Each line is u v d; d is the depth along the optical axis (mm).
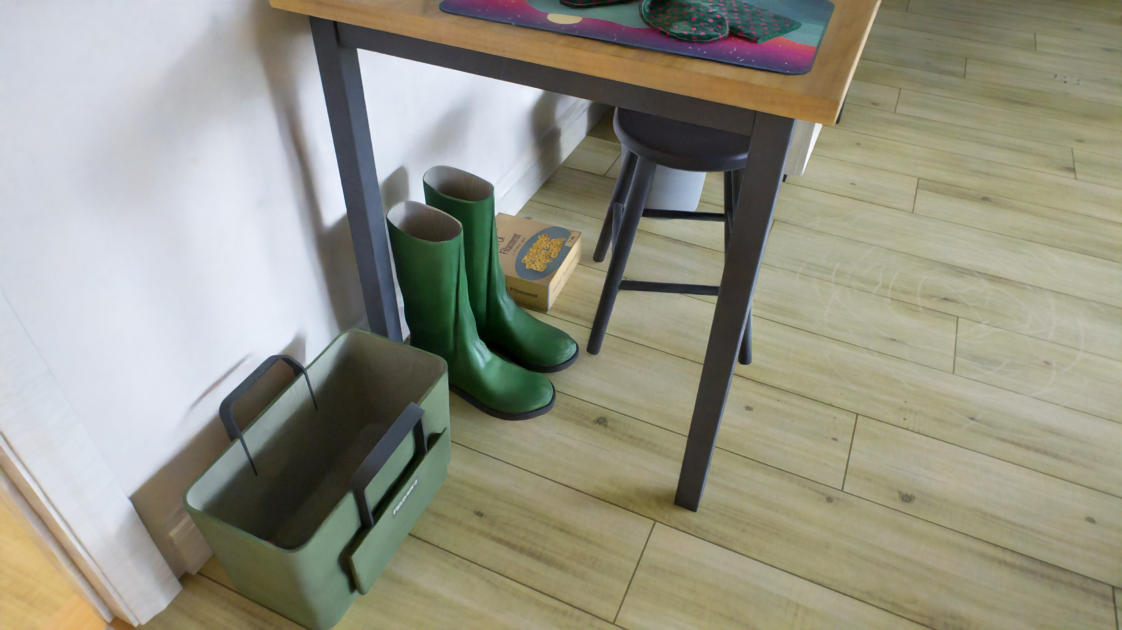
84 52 768
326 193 1196
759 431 1385
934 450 1362
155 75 851
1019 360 1543
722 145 1272
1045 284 1734
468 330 1336
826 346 1560
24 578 1134
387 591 1133
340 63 985
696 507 1240
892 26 2925
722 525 1234
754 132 805
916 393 1467
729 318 972
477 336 1375
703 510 1254
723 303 961
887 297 1684
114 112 818
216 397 1099
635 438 1365
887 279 1733
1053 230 1900
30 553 1165
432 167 1337
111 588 1018
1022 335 1601
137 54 823
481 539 1203
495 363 1394
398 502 1092
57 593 1118
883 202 1978
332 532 980
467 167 1614
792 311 1640
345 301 1334
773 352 1542
